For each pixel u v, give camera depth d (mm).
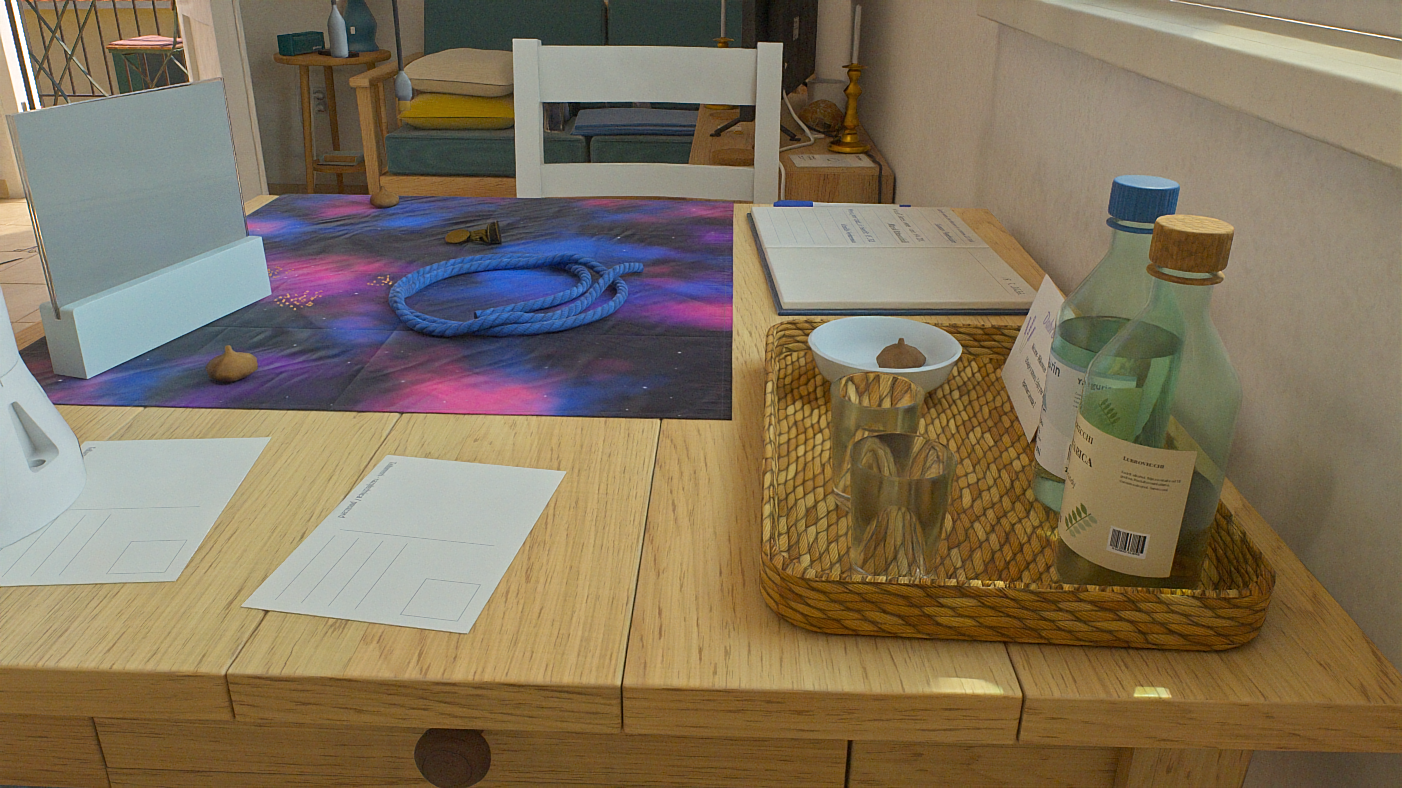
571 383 691
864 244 967
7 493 501
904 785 507
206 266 773
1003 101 1170
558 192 1523
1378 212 487
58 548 503
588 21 3726
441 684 422
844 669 429
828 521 525
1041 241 1017
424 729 498
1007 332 717
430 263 930
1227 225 410
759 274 916
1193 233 401
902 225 1031
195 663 427
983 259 928
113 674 424
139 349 723
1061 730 423
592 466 588
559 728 429
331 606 463
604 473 580
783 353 722
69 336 675
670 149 3334
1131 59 720
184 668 424
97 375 693
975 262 919
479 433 624
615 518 537
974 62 1314
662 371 711
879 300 823
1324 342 530
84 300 682
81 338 676
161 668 424
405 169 3385
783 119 2436
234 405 653
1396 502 470
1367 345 494
